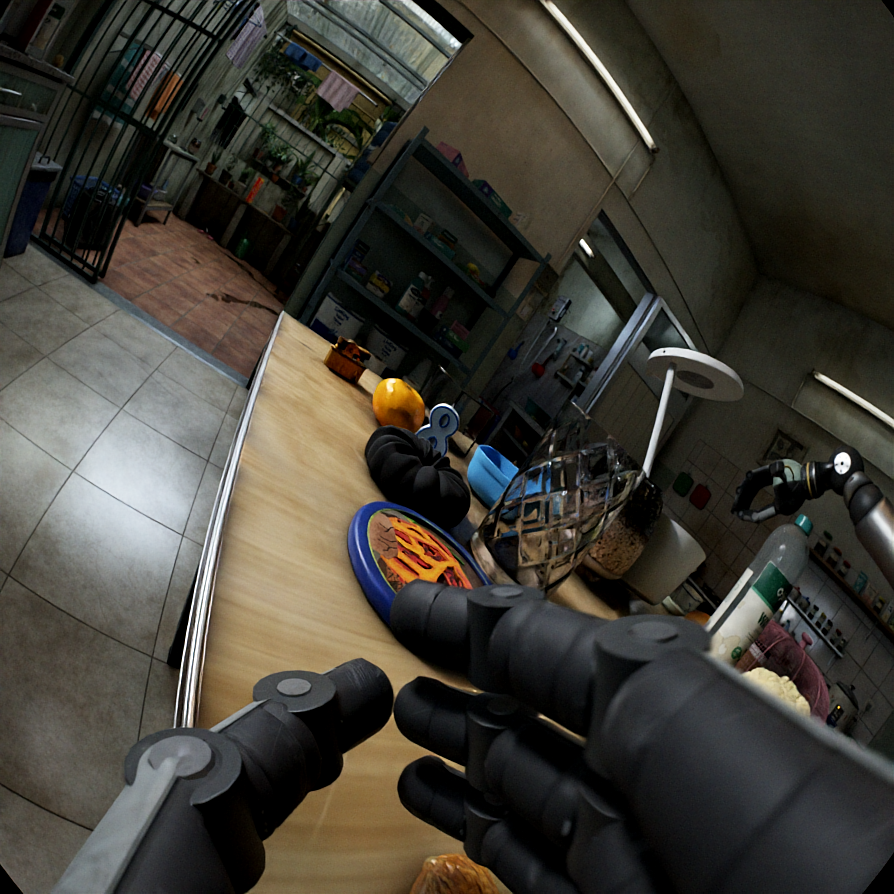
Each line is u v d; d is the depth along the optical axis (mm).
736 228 2569
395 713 82
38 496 636
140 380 1320
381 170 1747
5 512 519
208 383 1726
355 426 395
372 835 96
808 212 1774
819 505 1903
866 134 882
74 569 620
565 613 59
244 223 4315
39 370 863
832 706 1141
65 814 257
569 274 5442
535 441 4682
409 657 187
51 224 1445
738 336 2929
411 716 78
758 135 1683
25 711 320
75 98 1165
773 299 2686
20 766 242
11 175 687
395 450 320
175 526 987
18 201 822
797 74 1039
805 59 912
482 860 62
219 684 107
